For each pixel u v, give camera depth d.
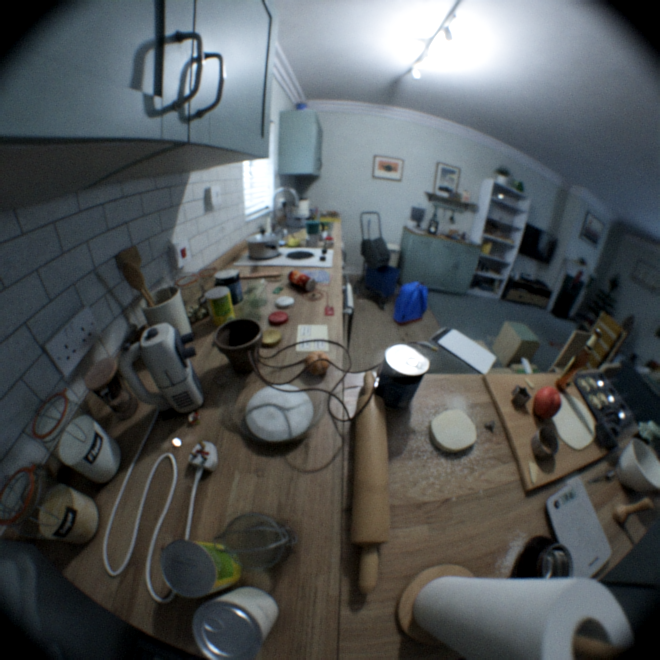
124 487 0.238
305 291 0.844
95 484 0.215
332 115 1.947
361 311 2.482
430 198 2.564
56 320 0.233
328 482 0.326
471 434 0.375
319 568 0.209
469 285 2.871
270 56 0.328
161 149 0.215
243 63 0.251
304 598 0.167
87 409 0.304
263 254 1.074
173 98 0.149
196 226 0.762
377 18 0.381
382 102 1.670
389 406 0.449
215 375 0.494
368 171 2.421
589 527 0.140
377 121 1.968
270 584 0.180
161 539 0.193
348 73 1.071
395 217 2.791
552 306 3.013
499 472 0.315
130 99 0.092
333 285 0.898
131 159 0.200
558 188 1.954
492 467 0.327
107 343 0.400
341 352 0.585
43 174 0.076
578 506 0.184
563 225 2.284
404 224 2.842
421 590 0.162
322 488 0.317
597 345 1.350
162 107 0.142
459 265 2.709
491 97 0.862
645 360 1.584
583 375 0.489
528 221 2.480
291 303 0.748
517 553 0.174
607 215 1.648
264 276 0.932
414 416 0.436
